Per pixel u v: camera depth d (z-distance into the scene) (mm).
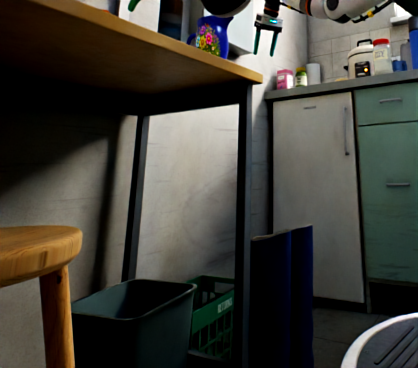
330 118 1790
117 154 1134
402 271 1480
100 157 1082
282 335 899
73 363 493
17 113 901
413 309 1482
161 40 712
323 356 1192
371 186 1618
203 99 1065
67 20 569
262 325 909
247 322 856
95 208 1047
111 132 1126
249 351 919
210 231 1464
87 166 1042
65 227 565
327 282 1615
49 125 965
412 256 1475
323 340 1301
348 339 1301
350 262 1587
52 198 947
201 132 1495
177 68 857
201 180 1457
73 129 1021
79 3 568
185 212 1356
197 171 1443
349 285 1567
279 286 925
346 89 1793
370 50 2081
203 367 867
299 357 956
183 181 1368
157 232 1230
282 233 959
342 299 1568
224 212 1558
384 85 1732
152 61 795
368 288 1546
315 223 1704
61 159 980
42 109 954
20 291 856
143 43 682
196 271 1366
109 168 1103
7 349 819
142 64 815
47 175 943
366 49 2086
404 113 1622
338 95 1797
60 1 541
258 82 1026
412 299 1492
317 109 1836
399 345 619
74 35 631
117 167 1128
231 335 1146
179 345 790
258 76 1026
